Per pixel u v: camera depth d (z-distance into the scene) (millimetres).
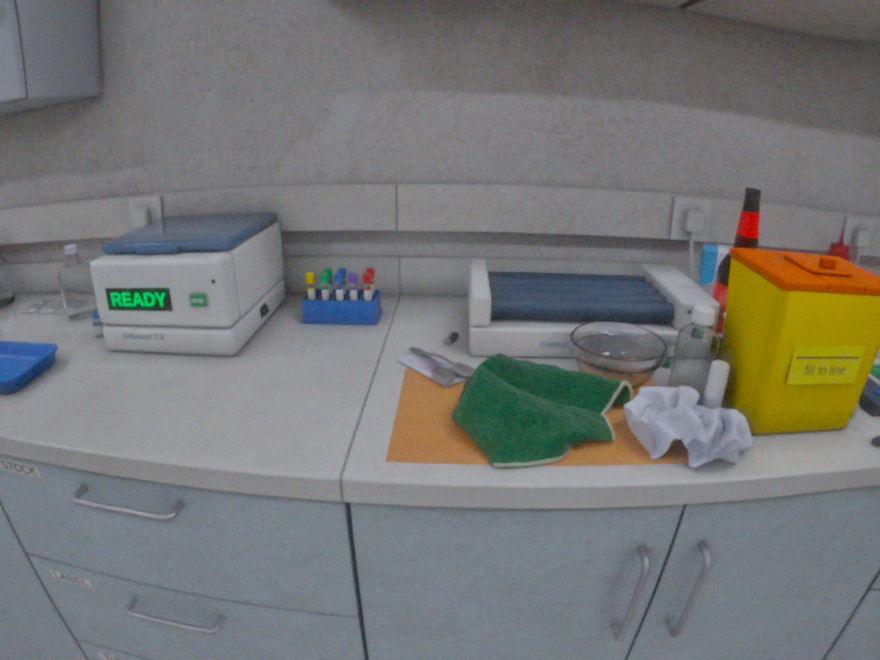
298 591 672
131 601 714
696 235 985
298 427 656
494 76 959
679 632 619
